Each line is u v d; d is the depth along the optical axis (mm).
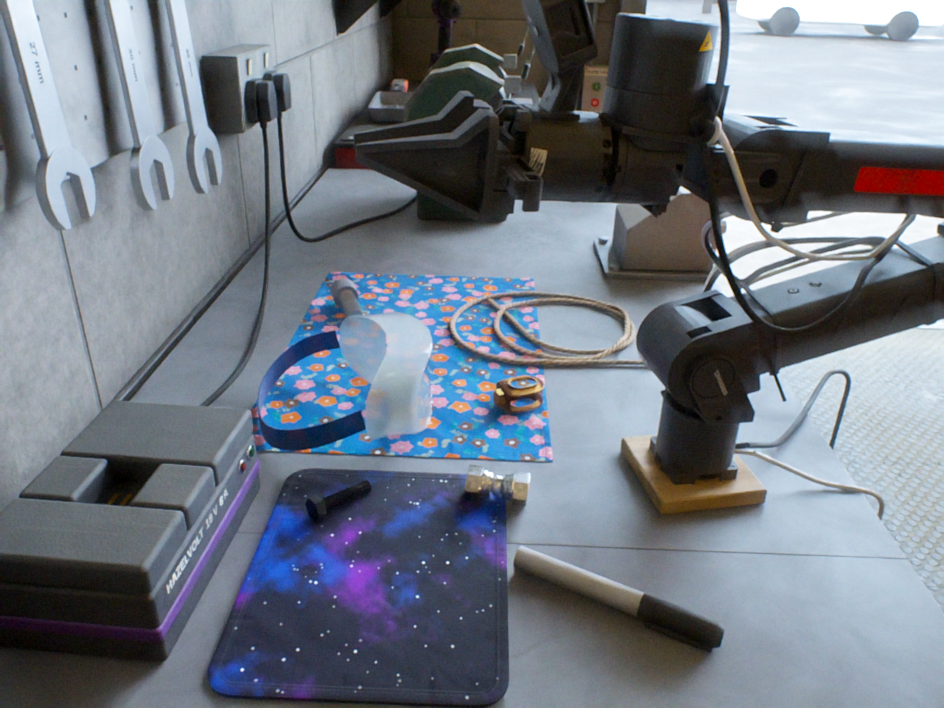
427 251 1095
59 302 607
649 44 434
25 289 562
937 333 2998
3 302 536
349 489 573
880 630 477
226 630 462
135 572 410
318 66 1462
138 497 463
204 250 913
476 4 2414
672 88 442
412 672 438
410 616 476
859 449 2249
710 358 520
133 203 727
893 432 2337
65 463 493
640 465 609
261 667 438
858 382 2621
